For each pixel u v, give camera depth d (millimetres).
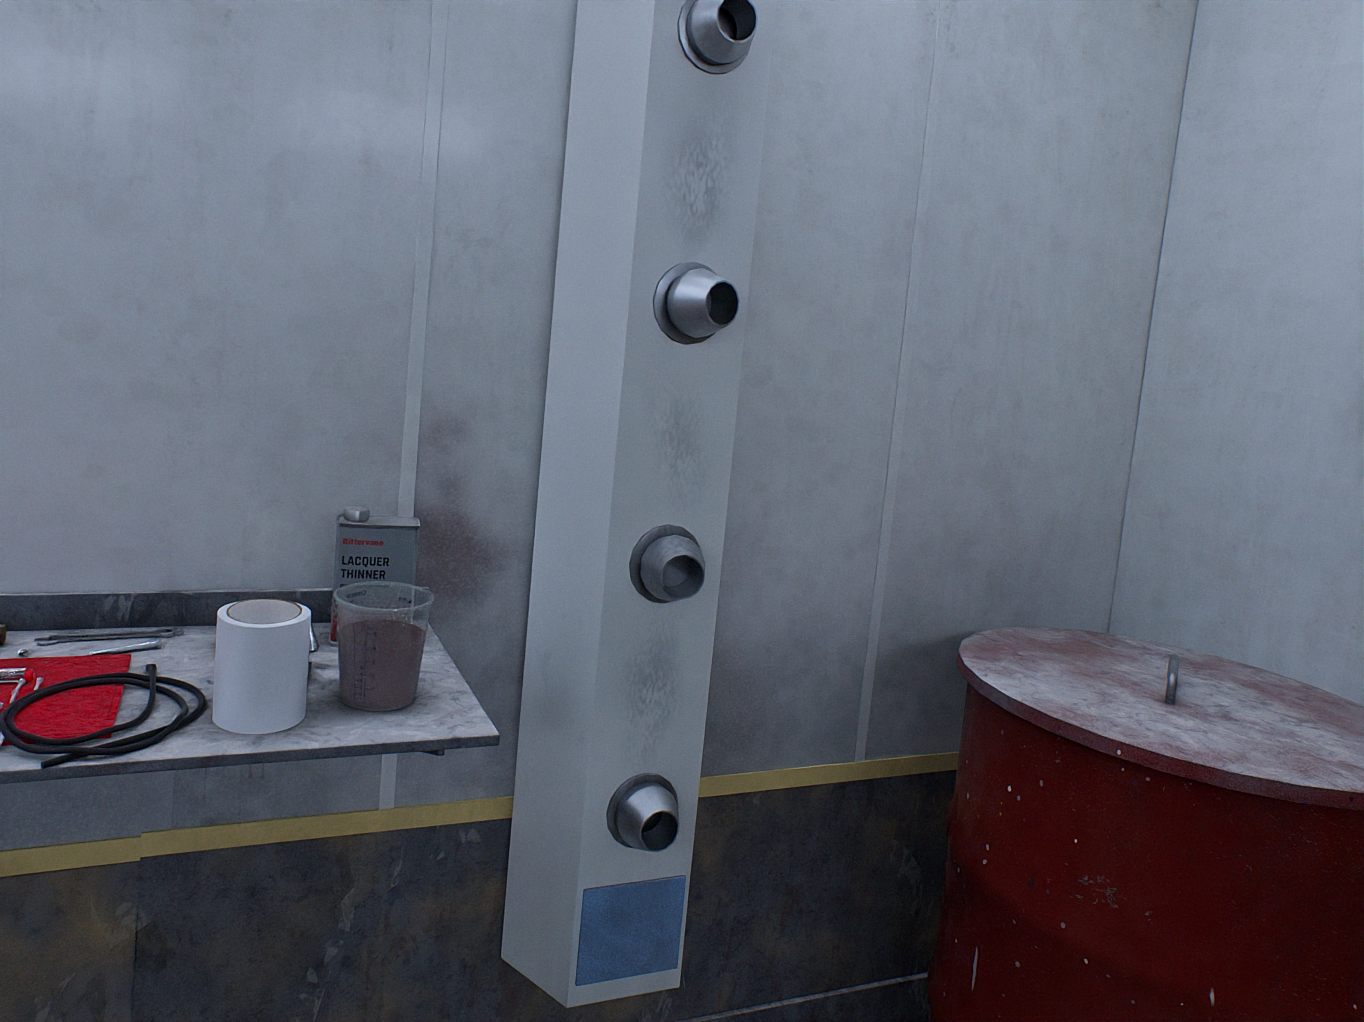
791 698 1698
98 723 968
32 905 1292
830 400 1656
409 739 1003
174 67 1242
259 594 1328
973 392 1765
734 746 1667
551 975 1456
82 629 1252
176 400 1288
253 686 978
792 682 1695
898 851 1821
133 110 1231
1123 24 1790
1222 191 1777
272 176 1299
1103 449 1896
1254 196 1723
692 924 1674
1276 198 1687
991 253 1743
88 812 1308
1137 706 1338
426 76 1356
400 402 1395
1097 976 1249
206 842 1363
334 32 1306
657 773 1443
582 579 1405
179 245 1268
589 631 1396
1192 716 1317
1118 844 1229
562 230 1429
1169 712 1325
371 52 1326
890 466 1713
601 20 1372
